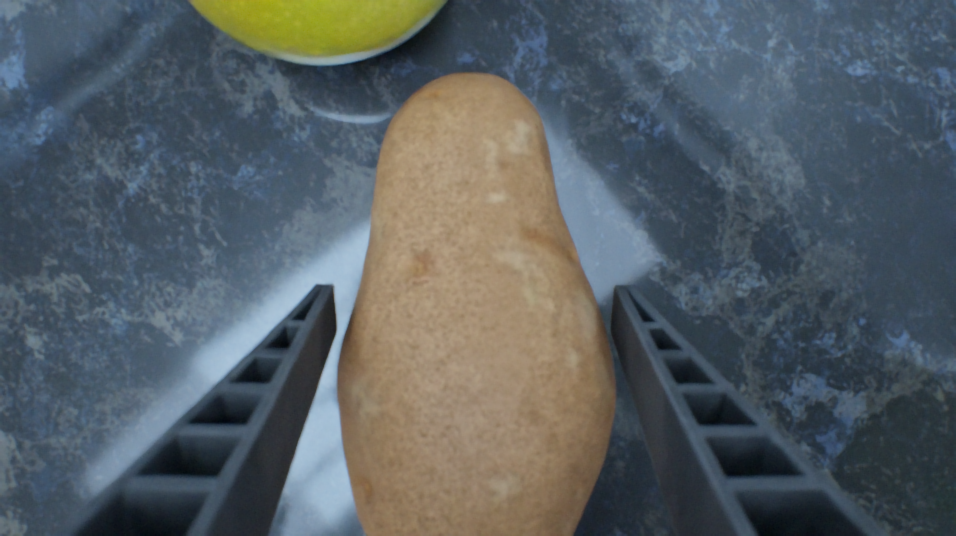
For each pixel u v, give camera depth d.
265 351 0.121
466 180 0.149
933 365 0.203
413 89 0.193
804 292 0.200
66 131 0.188
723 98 0.198
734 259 0.199
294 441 0.118
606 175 0.197
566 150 0.196
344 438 0.145
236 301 0.191
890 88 0.201
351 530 0.193
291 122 0.192
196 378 0.191
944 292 0.203
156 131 0.189
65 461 0.189
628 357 0.137
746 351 0.199
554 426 0.133
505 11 0.195
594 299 0.156
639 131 0.197
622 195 0.197
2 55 0.187
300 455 0.192
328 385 0.193
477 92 0.157
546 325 0.138
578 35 0.196
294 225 0.192
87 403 0.189
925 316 0.203
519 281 0.140
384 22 0.149
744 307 0.199
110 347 0.189
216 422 0.108
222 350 0.191
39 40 0.187
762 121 0.199
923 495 0.203
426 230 0.146
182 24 0.190
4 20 0.187
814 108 0.200
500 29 0.195
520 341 0.135
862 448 0.202
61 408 0.189
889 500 0.202
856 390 0.201
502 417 0.131
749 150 0.199
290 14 0.140
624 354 0.141
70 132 0.188
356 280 0.193
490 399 0.131
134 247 0.189
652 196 0.197
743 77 0.199
